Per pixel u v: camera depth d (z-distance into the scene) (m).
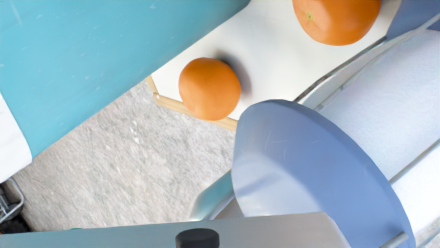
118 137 3.915
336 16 0.522
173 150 3.438
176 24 0.621
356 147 0.338
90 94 0.587
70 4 0.563
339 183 0.337
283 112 0.356
